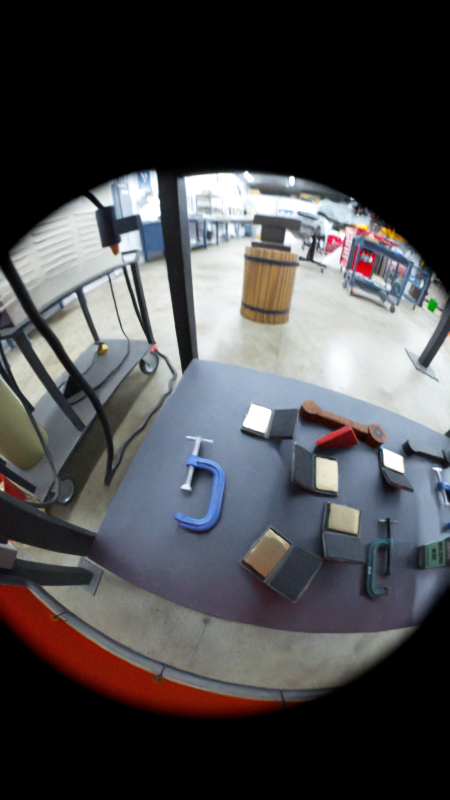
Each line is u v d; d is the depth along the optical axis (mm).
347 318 1503
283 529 362
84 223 318
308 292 1848
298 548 328
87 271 440
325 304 1660
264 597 295
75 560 545
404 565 283
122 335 1295
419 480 388
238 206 5952
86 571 504
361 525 350
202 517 381
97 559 330
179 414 517
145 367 950
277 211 6530
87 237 359
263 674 349
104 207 205
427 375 1106
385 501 371
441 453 400
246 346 1145
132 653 210
